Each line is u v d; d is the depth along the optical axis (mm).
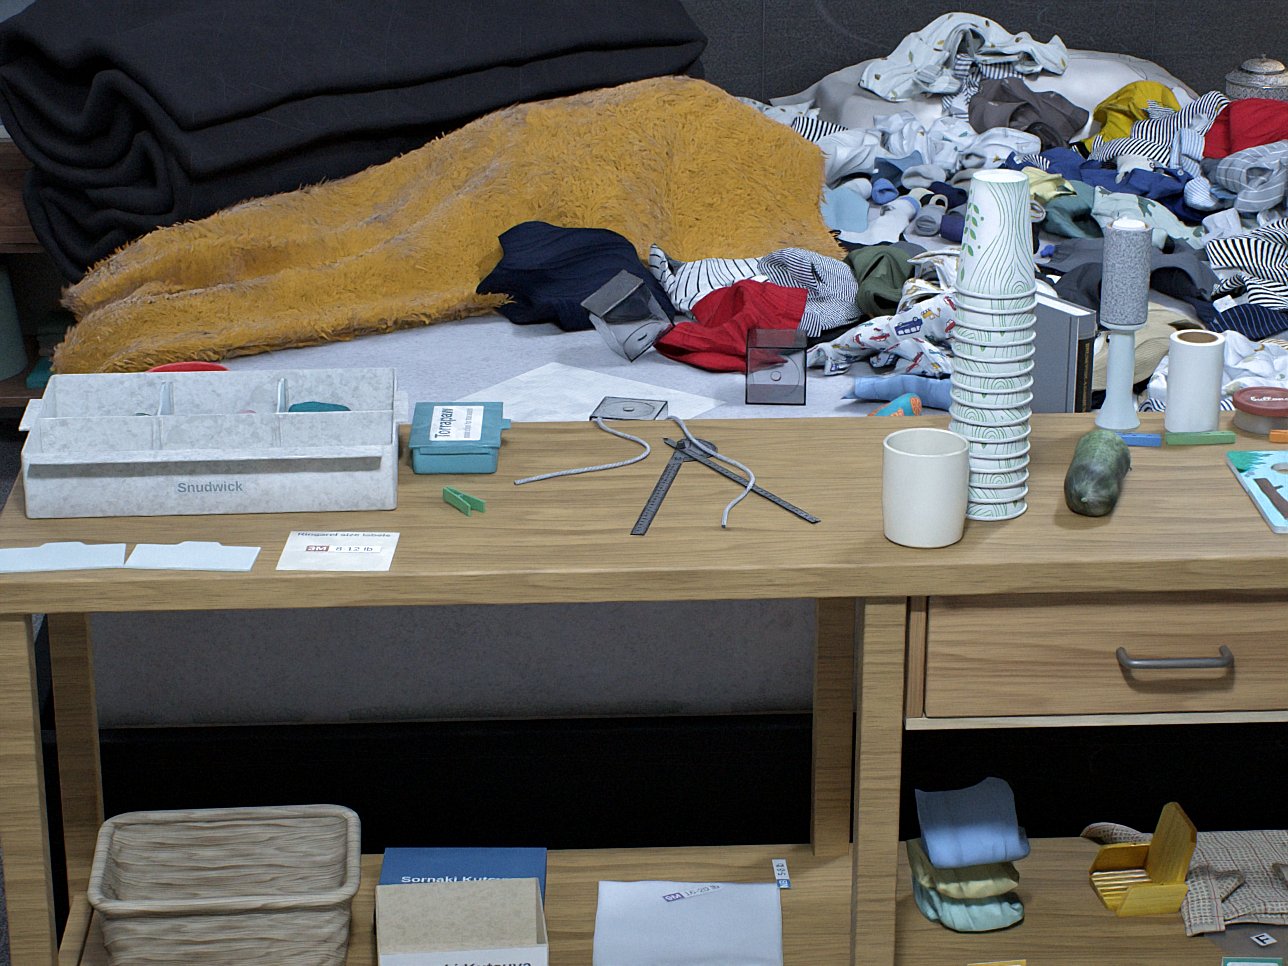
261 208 4180
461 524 2841
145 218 4298
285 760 3285
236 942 2963
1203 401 3074
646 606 3308
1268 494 2899
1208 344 3056
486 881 3056
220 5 4430
